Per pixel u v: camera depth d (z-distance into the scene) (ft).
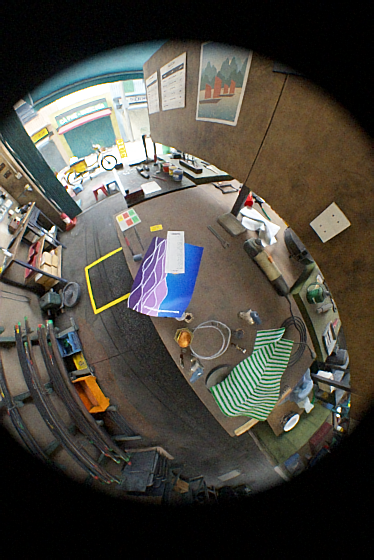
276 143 0.472
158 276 1.269
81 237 4.917
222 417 0.669
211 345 1.018
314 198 0.507
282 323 1.050
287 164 0.539
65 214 4.506
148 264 1.318
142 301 1.171
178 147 1.631
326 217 0.446
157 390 2.736
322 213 0.465
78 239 4.878
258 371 0.820
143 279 1.254
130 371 2.958
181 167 2.329
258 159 0.751
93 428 1.104
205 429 1.990
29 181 1.828
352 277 0.374
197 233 1.485
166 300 1.168
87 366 2.681
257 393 0.709
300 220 0.750
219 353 0.985
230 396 0.723
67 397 1.420
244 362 0.927
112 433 1.625
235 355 0.969
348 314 0.421
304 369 0.777
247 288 1.229
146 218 1.585
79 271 4.220
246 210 1.917
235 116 0.512
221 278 1.270
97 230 5.038
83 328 3.383
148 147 11.637
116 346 3.259
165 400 2.584
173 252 1.373
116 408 2.192
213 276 1.277
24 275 2.409
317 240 0.657
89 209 5.776
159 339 3.426
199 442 1.664
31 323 2.098
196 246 1.406
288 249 1.479
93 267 4.294
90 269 4.260
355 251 0.310
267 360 0.875
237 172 1.098
